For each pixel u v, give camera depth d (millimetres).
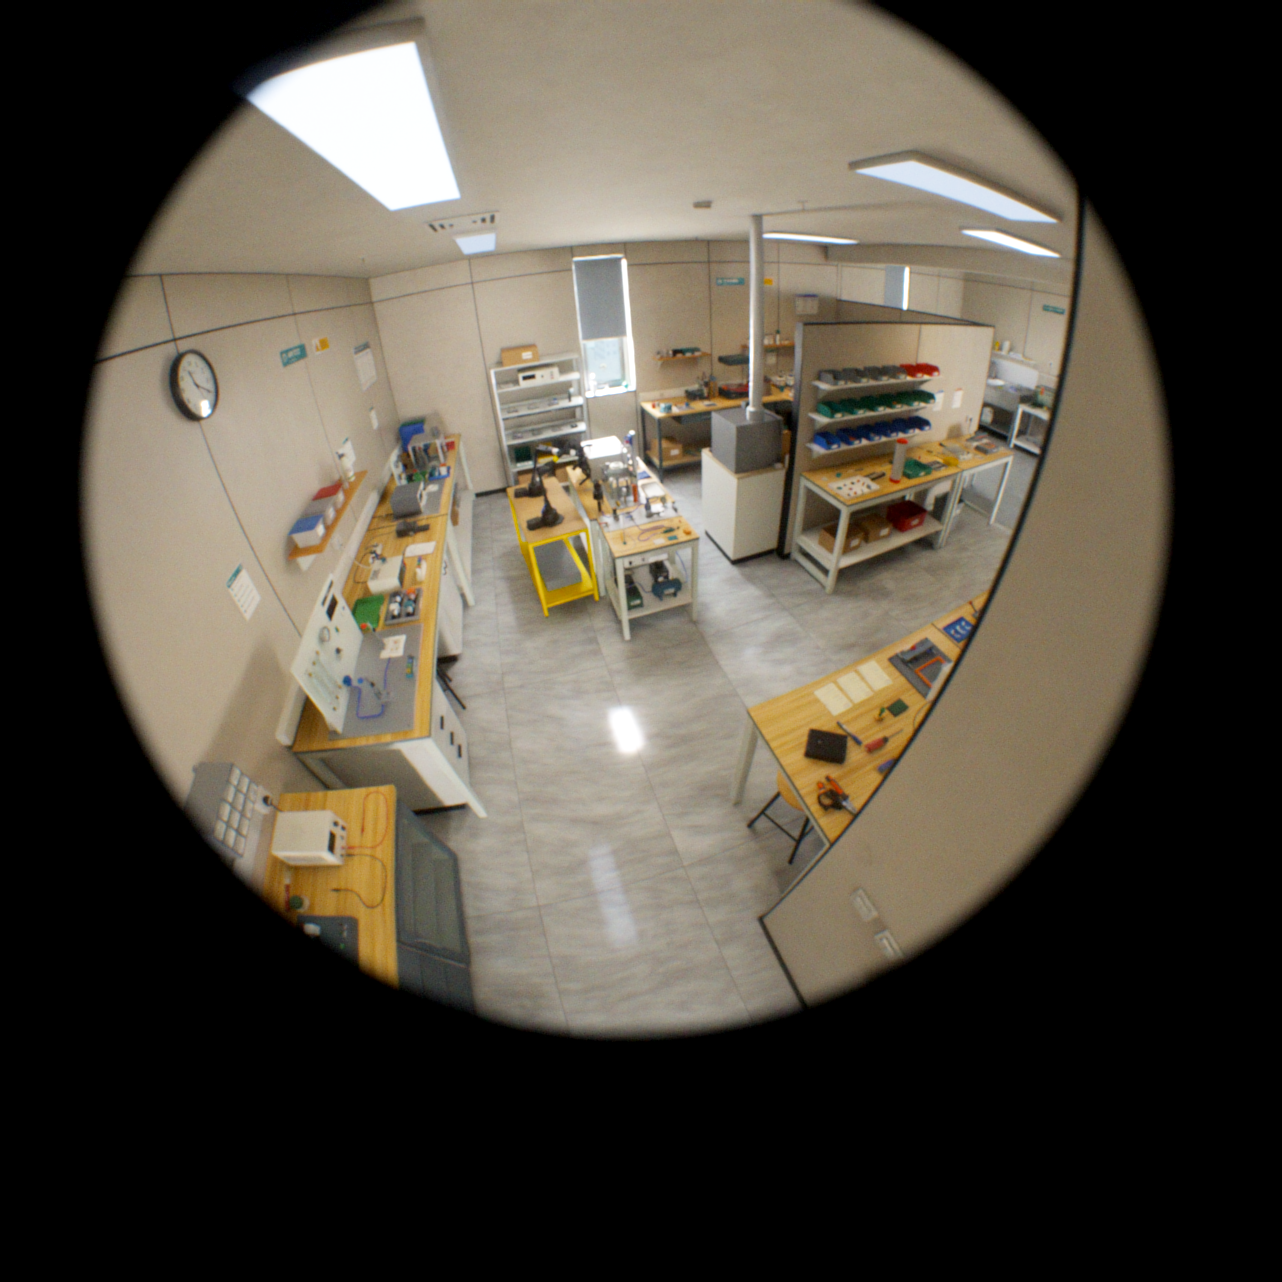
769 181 1613
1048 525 360
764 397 5474
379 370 4262
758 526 3796
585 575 3732
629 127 943
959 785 491
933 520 3741
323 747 1481
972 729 476
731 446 3499
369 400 3807
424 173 992
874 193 1645
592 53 536
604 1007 1118
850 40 439
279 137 544
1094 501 301
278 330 2077
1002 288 5592
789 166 1333
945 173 1015
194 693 1002
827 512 3856
